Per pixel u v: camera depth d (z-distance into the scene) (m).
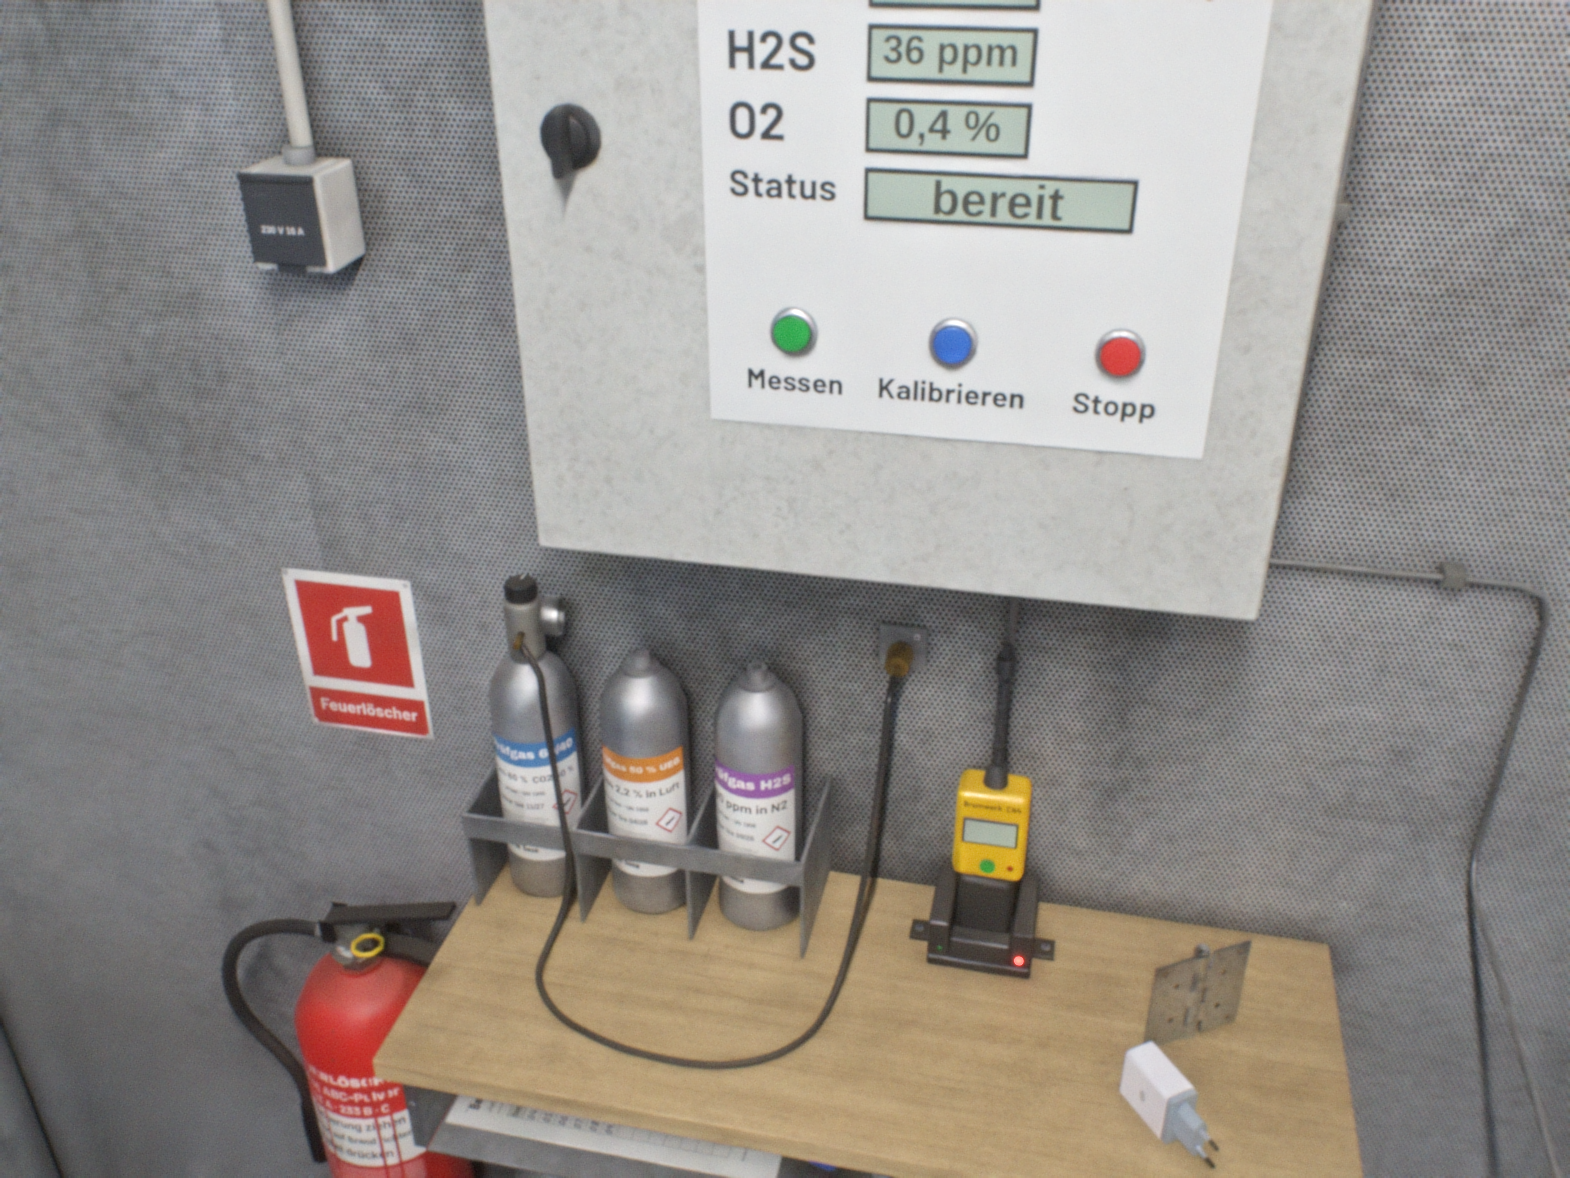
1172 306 0.795
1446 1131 1.330
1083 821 1.252
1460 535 1.049
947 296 0.822
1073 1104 1.105
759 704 1.166
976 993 1.208
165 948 1.636
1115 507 0.864
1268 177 0.753
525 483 1.214
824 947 1.257
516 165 0.845
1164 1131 1.066
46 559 1.384
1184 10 0.721
